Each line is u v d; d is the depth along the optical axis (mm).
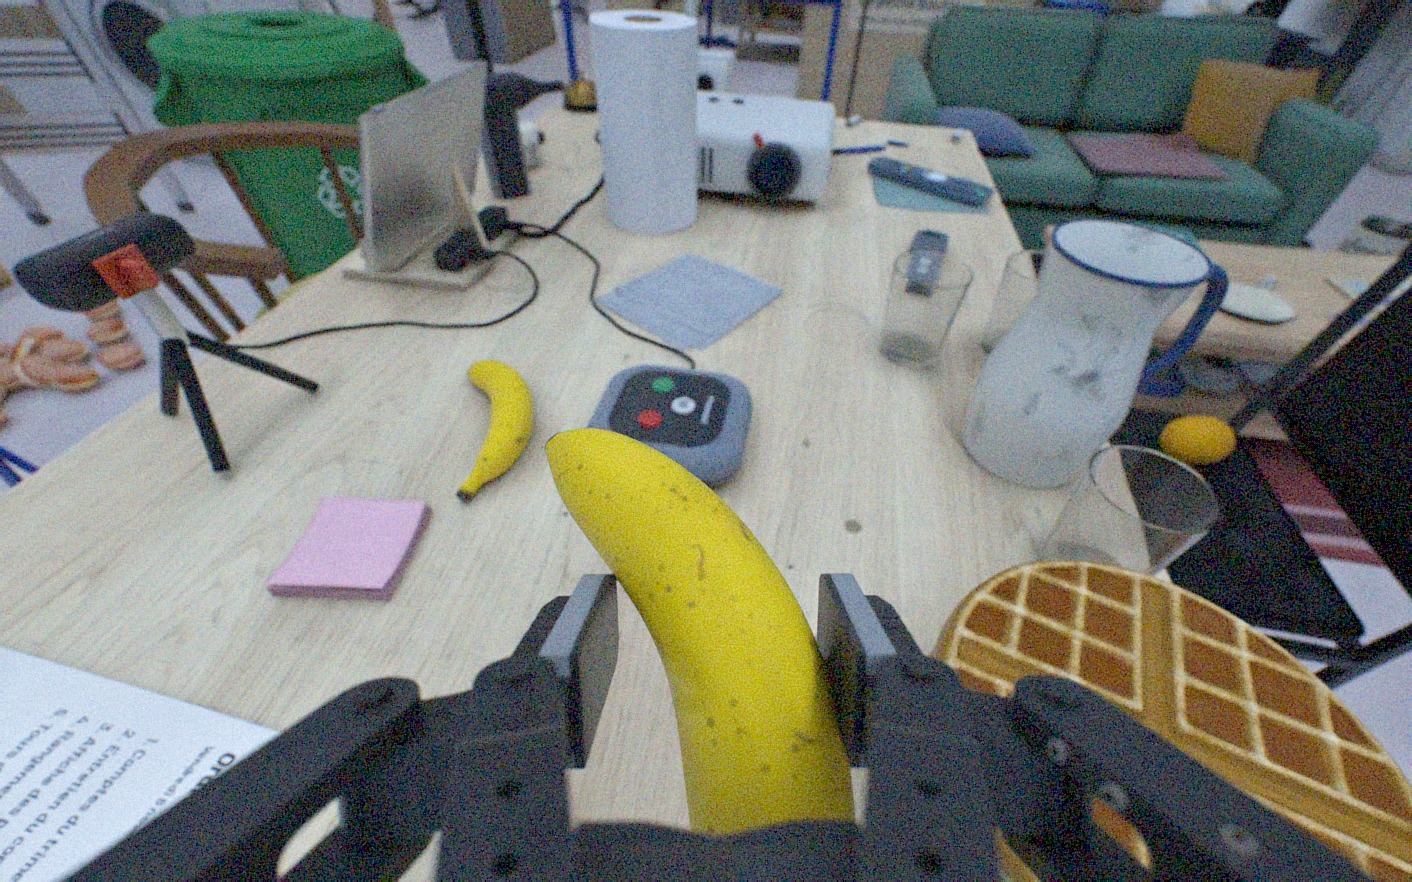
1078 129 2406
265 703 340
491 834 55
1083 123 2291
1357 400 793
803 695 109
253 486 455
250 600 386
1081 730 77
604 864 59
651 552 122
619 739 333
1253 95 2038
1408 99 3307
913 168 966
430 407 528
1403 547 702
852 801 110
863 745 99
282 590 384
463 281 667
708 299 672
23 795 302
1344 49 3390
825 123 867
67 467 462
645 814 307
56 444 1483
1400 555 705
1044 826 82
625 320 642
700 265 725
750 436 518
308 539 411
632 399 489
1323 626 722
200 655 359
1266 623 726
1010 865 206
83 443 480
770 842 62
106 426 495
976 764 64
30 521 425
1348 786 228
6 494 441
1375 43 3561
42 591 386
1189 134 2104
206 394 529
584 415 529
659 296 673
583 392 552
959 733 77
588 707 104
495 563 414
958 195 910
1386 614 1282
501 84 769
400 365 571
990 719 87
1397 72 3396
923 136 1162
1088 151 2078
